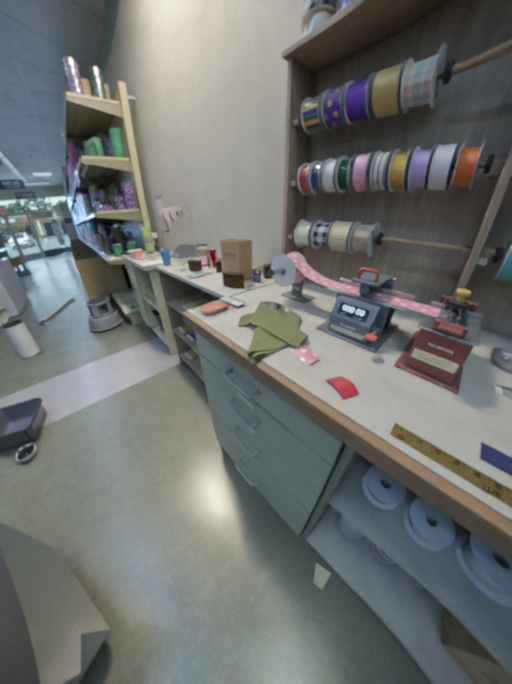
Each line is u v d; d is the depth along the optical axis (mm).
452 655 460
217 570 698
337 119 558
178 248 1761
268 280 1007
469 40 380
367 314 477
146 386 1595
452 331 322
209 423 1306
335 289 564
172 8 966
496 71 371
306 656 510
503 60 361
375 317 467
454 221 529
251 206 1111
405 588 569
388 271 716
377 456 282
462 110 427
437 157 422
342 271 849
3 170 5220
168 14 1003
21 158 4591
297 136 691
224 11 765
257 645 529
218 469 1053
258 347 480
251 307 720
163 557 726
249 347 482
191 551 749
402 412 327
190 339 1482
